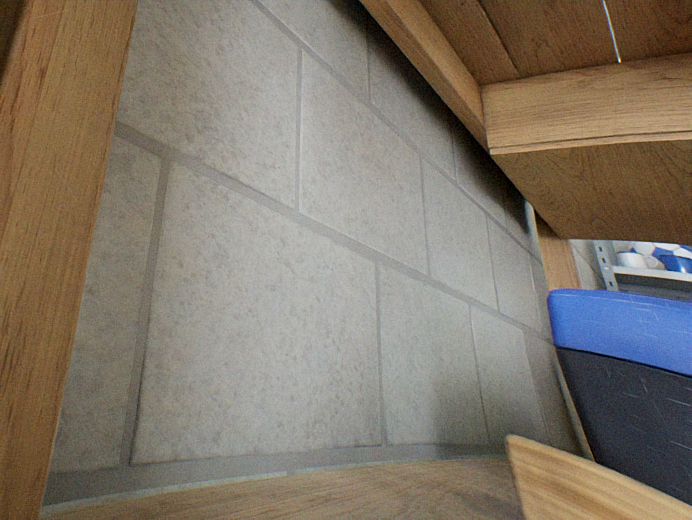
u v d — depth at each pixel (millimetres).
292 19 721
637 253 2717
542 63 1055
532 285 1592
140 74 467
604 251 2712
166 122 480
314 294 621
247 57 612
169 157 478
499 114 1109
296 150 660
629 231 1451
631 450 522
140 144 453
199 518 302
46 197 252
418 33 874
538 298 1604
